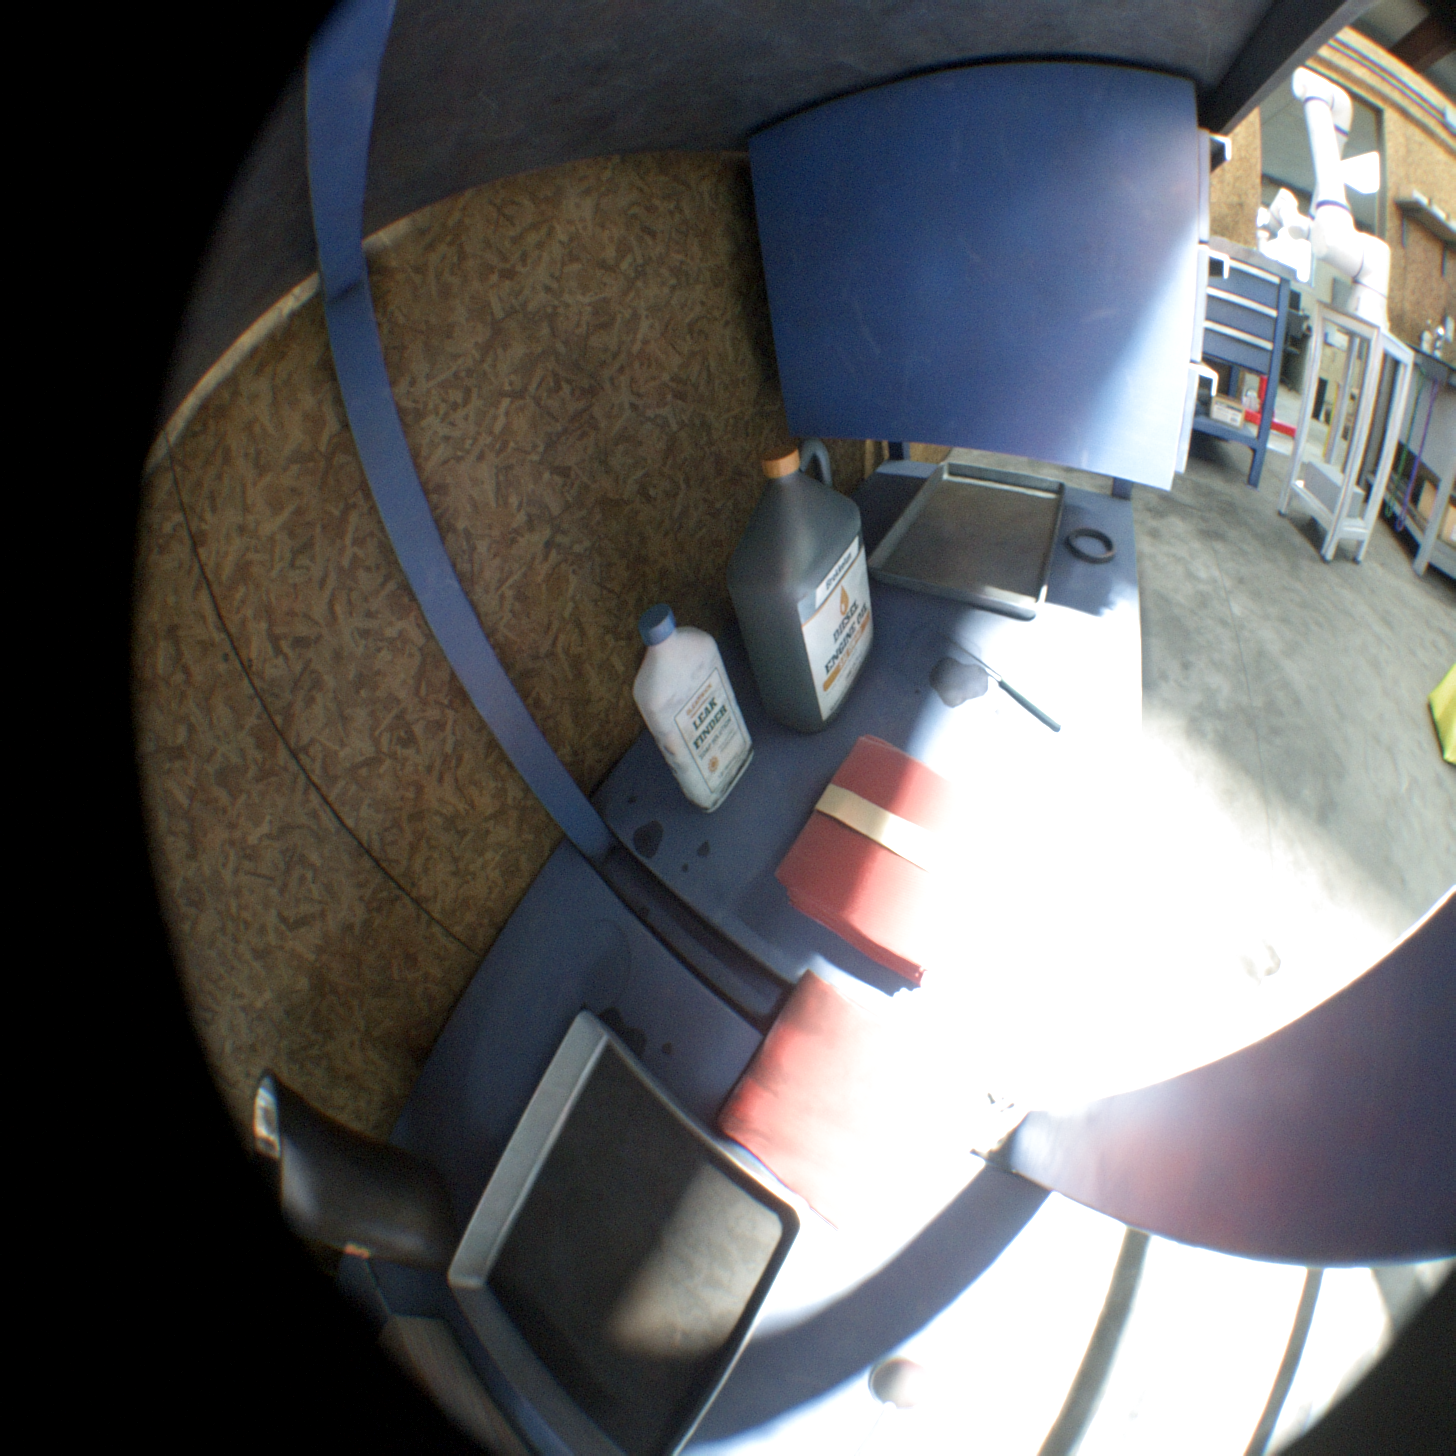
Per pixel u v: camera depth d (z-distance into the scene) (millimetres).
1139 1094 111
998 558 807
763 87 311
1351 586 973
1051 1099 271
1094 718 540
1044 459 536
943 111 337
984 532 875
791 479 473
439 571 262
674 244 481
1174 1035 416
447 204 177
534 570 426
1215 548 1175
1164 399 415
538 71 117
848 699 614
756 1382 101
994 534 867
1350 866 456
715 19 165
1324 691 729
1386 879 398
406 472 209
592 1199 196
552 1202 179
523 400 359
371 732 233
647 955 385
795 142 417
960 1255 191
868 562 789
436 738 317
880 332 542
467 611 299
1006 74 283
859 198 441
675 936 437
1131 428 456
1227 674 828
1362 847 464
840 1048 317
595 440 469
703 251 532
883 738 563
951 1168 245
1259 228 1049
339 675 192
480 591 359
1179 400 405
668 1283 157
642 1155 241
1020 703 575
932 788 428
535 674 448
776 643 500
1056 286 410
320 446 134
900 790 431
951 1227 210
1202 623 951
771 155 438
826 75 314
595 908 418
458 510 314
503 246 264
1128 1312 173
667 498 607
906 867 376
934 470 1118
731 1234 203
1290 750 659
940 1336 140
